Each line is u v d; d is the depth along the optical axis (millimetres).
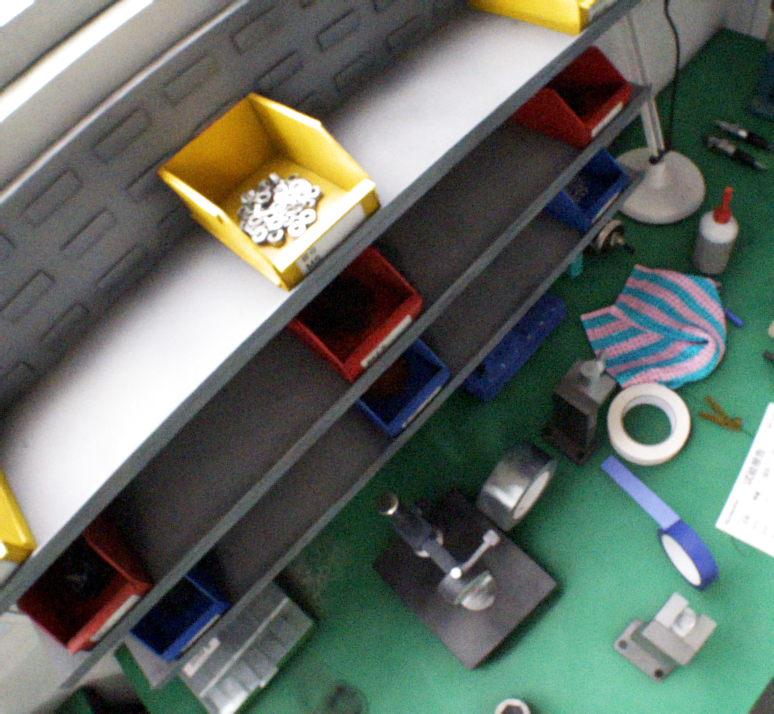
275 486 739
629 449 788
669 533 664
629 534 754
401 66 582
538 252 812
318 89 549
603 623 706
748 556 692
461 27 595
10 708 738
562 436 840
